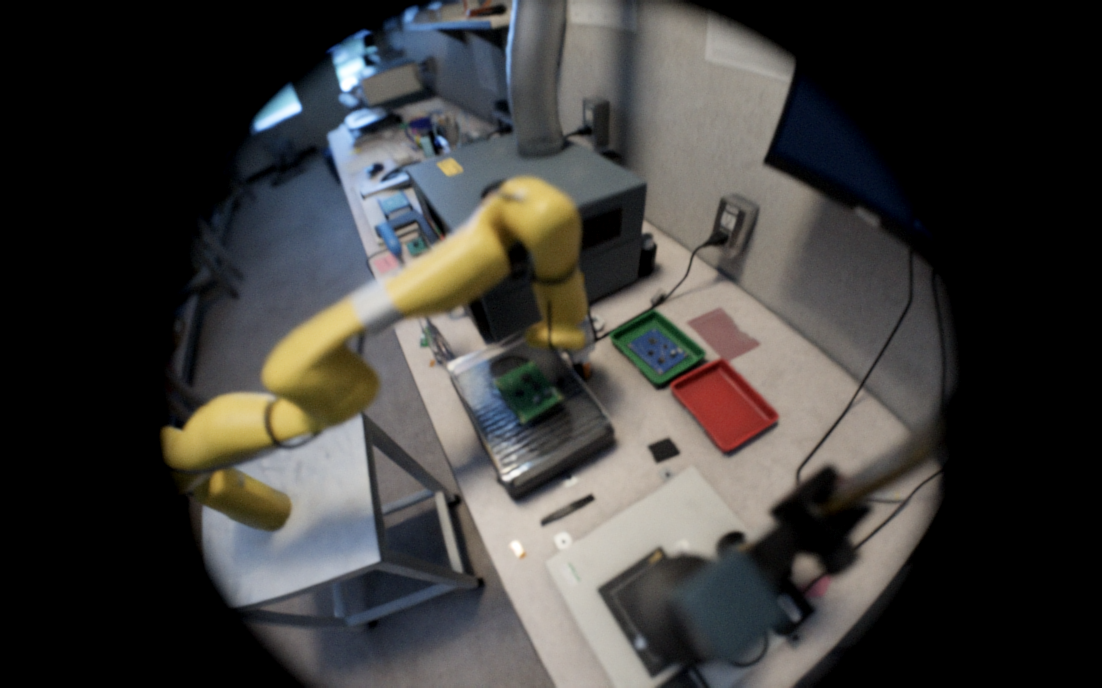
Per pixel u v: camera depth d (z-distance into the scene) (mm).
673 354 696
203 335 2286
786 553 261
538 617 469
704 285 827
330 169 3596
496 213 396
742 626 190
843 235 548
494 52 1244
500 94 1390
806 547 261
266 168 4122
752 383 661
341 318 346
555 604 478
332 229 2929
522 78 605
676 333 726
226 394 1925
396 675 1106
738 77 556
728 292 808
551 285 456
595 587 471
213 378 2015
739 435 599
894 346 550
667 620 282
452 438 642
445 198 655
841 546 242
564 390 578
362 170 1430
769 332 730
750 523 517
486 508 564
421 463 1587
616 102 862
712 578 208
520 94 629
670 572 305
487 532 542
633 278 822
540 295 483
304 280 2514
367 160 1494
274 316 2303
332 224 2985
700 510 520
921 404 538
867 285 550
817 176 430
